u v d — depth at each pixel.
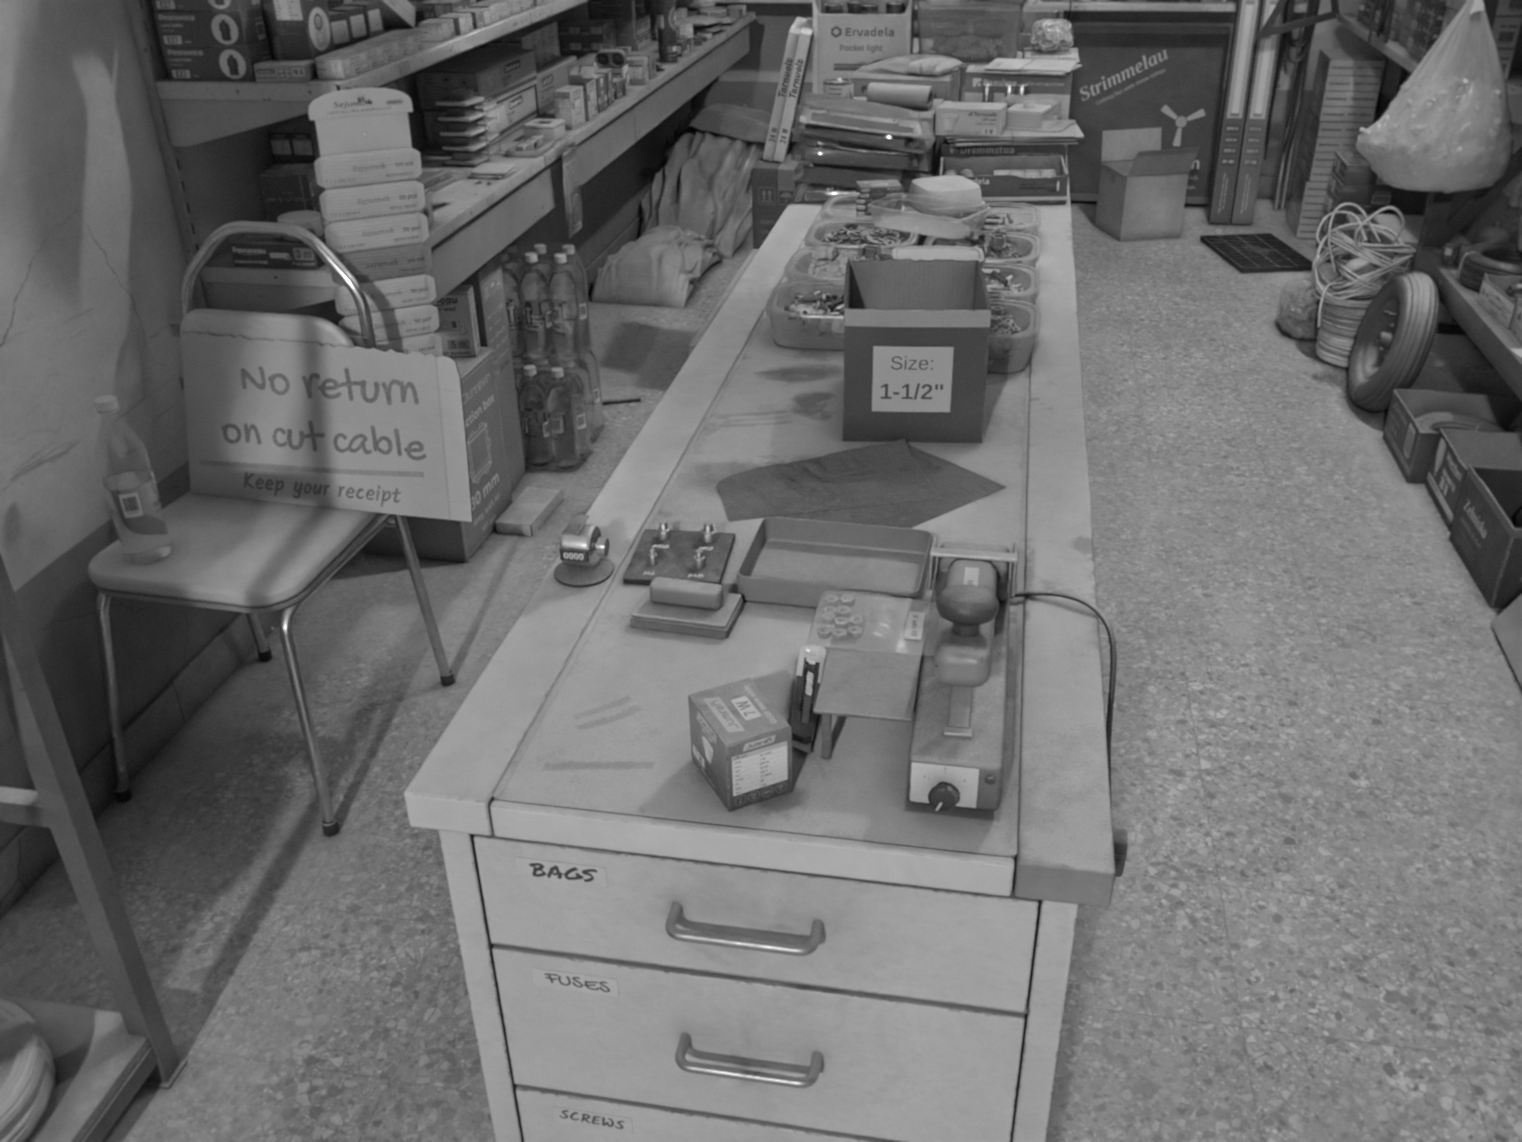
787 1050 1.241
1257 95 5.399
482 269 3.175
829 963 1.173
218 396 2.381
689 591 1.385
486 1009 1.289
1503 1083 1.820
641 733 1.236
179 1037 1.931
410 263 2.405
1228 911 2.116
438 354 2.515
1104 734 1.213
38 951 2.085
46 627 2.214
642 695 1.289
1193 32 5.627
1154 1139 1.754
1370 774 2.410
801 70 3.588
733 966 1.198
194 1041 1.924
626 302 4.830
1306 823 2.297
